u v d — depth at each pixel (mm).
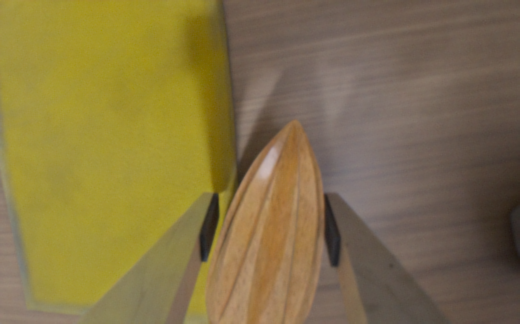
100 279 175
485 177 118
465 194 121
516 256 116
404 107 126
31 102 173
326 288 145
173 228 117
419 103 123
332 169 138
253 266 111
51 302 188
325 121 136
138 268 97
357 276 79
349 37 129
